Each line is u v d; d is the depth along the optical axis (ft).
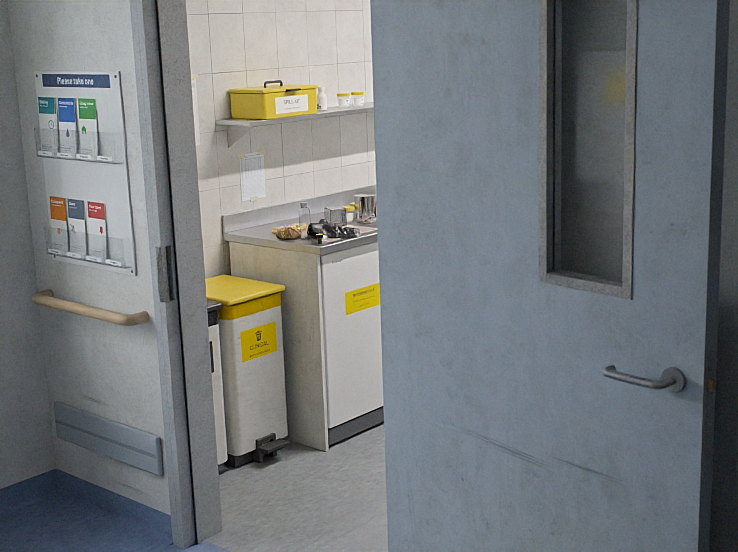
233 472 15.004
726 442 8.114
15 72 13.360
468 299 8.935
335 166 17.846
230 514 13.718
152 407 12.811
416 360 9.551
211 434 12.947
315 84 17.273
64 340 13.781
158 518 13.146
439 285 9.167
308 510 13.752
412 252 9.350
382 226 9.587
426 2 8.718
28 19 12.967
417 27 8.842
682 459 7.611
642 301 7.638
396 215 9.424
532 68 8.021
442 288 9.146
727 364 7.991
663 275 7.469
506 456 8.915
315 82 17.267
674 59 7.120
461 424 9.256
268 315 15.114
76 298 13.423
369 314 15.973
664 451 7.715
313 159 17.443
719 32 6.891
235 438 14.987
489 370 8.893
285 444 15.274
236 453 15.035
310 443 15.799
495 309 8.724
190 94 12.098
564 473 8.467
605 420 8.070
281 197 17.013
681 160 7.209
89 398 13.658
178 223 12.140
